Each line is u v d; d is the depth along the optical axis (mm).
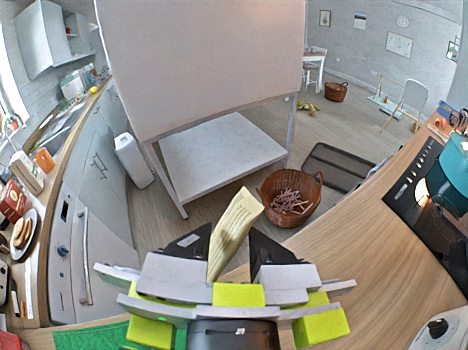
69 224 484
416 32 1658
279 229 1287
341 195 1451
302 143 1975
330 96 2728
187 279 97
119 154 1303
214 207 1455
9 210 271
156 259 104
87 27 1551
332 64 3908
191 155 1570
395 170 410
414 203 322
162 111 784
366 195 364
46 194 413
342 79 3769
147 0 427
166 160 1546
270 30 771
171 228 1326
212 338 65
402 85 2330
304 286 105
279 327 96
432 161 416
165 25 541
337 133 2098
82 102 1224
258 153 1534
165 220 1378
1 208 236
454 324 66
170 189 1118
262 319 78
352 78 3597
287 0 677
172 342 77
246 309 78
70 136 716
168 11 504
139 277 88
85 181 765
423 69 1957
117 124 1836
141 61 589
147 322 81
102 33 418
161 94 731
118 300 71
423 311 157
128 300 73
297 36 861
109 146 1360
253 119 2387
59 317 201
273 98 1100
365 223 317
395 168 416
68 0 780
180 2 499
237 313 76
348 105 2686
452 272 177
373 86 3208
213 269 158
